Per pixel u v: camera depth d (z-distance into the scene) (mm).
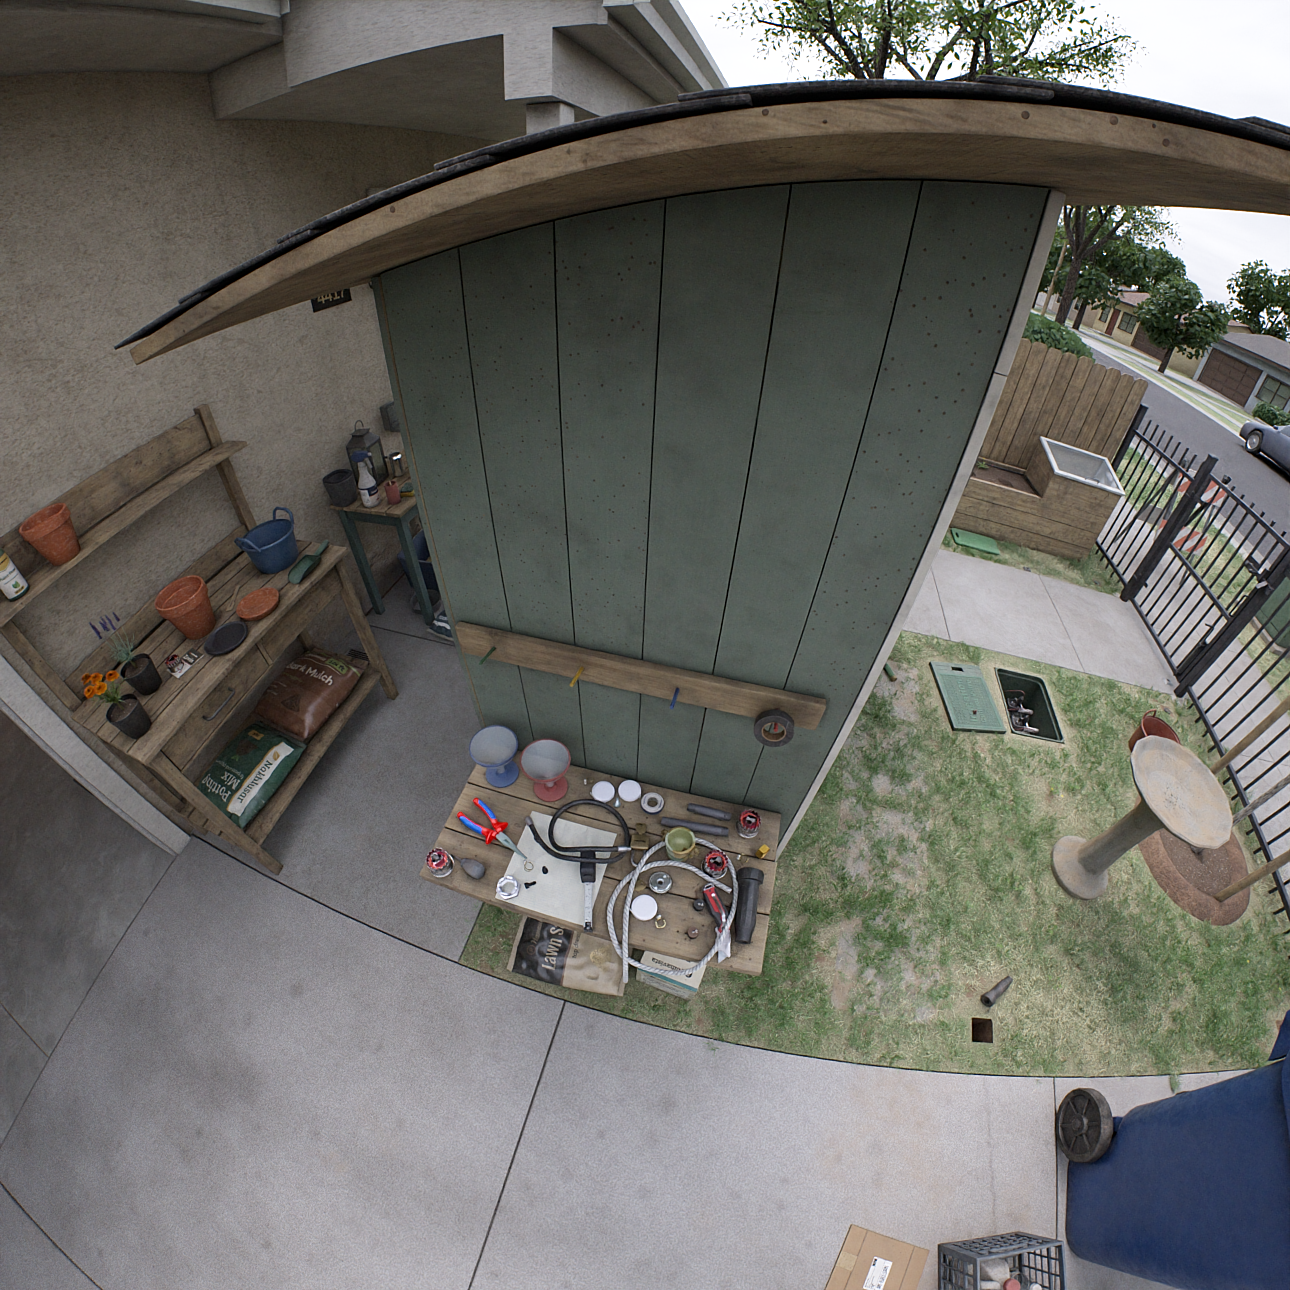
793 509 669
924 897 1855
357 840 1900
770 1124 1293
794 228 442
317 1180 1046
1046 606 3267
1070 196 402
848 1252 996
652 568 793
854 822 2091
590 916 979
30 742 1972
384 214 264
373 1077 1305
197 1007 1338
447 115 1741
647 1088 1371
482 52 999
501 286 548
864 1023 1514
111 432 1210
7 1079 932
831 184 403
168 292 1231
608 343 576
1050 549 3795
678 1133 1274
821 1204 1110
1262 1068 672
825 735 961
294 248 304
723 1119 1306
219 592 1645
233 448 1551
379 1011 1460
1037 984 1573
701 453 647
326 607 2502
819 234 440
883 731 2450
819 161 282
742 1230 1065
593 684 1022
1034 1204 1021
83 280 944
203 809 1374
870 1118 1290
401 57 949
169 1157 969
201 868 1709
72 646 1227
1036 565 3643
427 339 613
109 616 1351
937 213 394
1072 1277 827
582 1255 1003
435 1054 1388
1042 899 1799
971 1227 1006
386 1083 1299
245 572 1733
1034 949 1657
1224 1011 1315
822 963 1685
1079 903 1758
